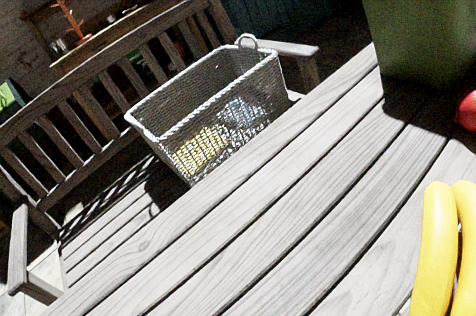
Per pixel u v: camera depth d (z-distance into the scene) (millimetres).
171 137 814
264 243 380
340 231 352
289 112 575
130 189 1088
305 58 941
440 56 410
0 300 1506
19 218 859
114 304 385
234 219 429
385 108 483
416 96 474
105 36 1948
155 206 964
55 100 971
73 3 2137
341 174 417
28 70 2121
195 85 1173
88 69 1008
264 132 557
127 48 1065
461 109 353
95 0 2234
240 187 475
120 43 1045
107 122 1108
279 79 998
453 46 384
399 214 334
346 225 354
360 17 2594
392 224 328
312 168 458
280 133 537
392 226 327
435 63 428
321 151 464
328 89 586
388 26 454
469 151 352
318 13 2718
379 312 264
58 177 1051
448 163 354
